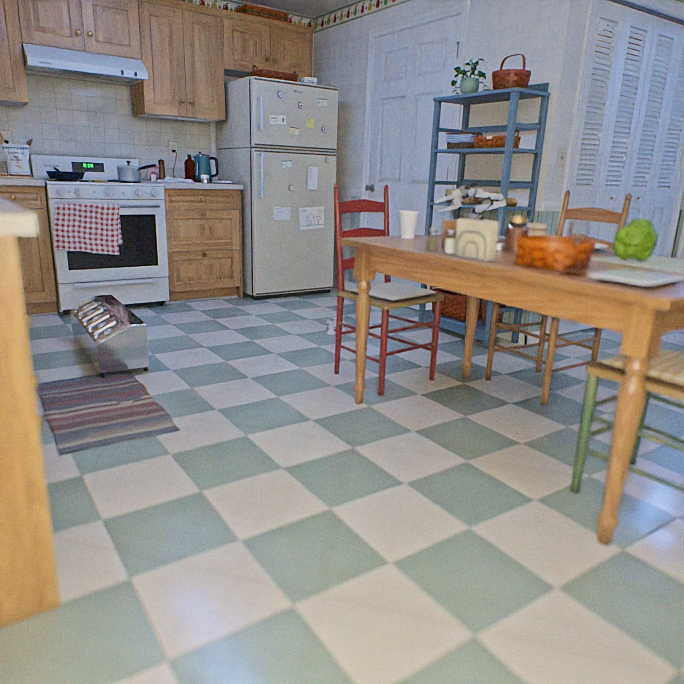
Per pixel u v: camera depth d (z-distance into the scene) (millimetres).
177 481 1938
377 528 1716
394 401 2691
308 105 4515
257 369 3066
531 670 1239
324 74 5151
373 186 4773
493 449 2245
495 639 1318
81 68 3871
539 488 1971
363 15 4601
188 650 1260
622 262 1970
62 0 3830
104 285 4063
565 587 1495
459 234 1969
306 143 4588
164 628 1318
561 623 1373
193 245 4448
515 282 1816
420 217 4364
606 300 1571
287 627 1332
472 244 1939
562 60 3240
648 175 4042
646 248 1965
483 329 3604
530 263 1810
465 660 1258
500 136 3347
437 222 4220
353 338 3715
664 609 1432
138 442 2204
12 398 1197
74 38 3913
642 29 3596
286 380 2918
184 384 2816
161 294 4342
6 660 1222
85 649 1254
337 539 1659
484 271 1831
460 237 1976
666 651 1304
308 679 1198
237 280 4730
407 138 4368
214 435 2283
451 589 1472
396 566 1552
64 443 2161
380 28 4433
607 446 2305
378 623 1352
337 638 1305
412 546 1638
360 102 4779
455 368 3191
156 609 1373
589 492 1958
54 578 1345
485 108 3723
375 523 1740
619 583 1518
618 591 1488
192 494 1863
